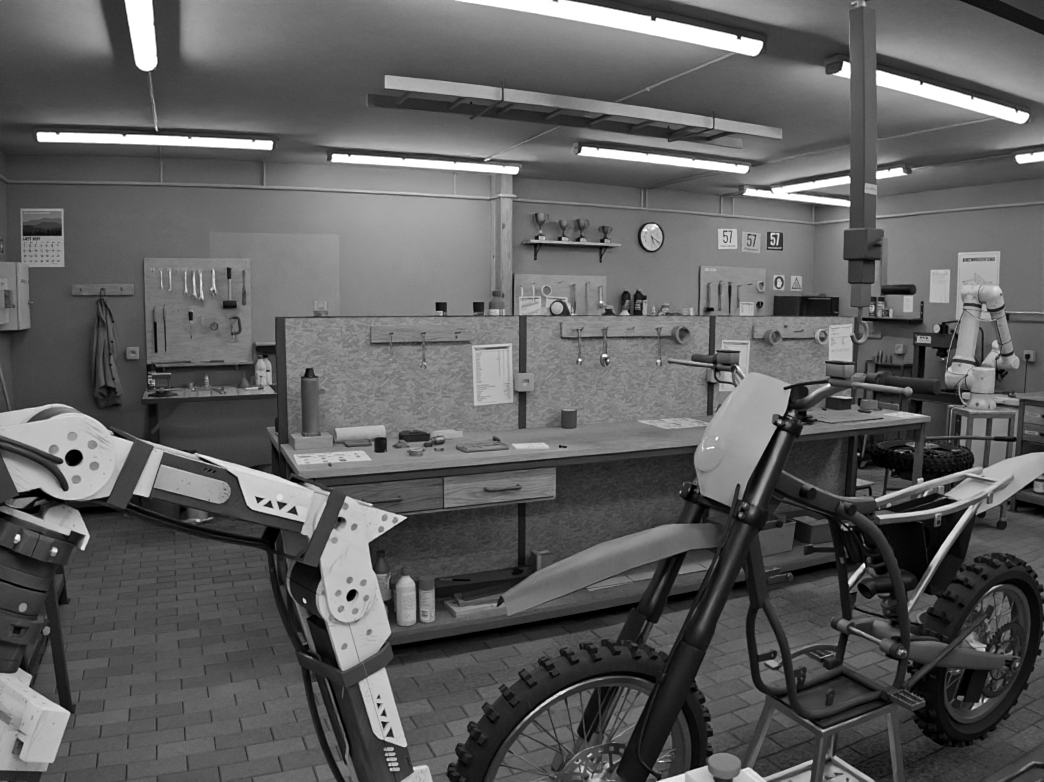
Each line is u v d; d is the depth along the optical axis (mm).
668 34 2760
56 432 454
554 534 4068
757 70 3394
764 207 7766
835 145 4961
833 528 2058
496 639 3444
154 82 3520
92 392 5403
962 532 2120
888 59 3117
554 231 6815
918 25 2687
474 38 3046
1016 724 2551
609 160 5774
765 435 1693
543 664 1634
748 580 1849
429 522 3771
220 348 5742
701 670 3127
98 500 494
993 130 4243
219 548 4639
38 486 448
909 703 1908
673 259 7363
